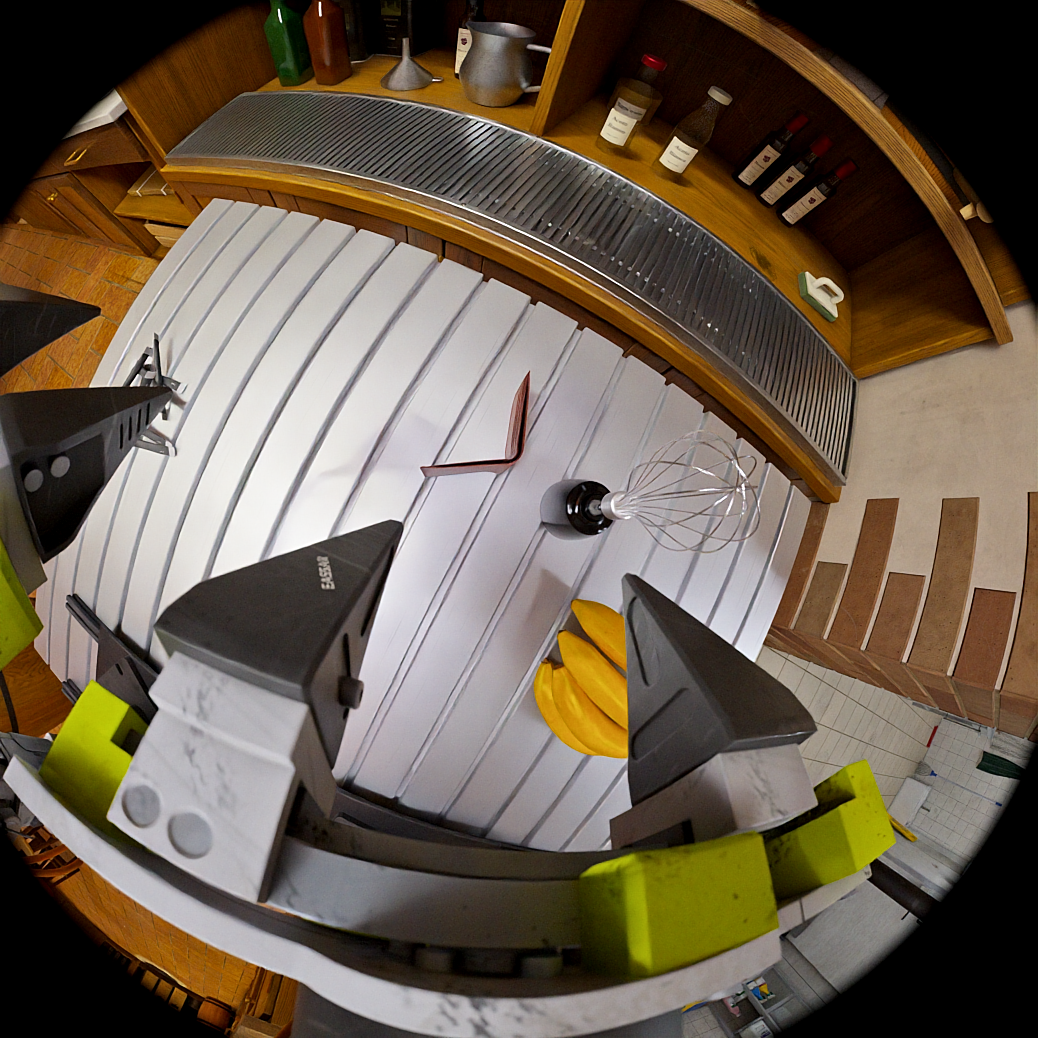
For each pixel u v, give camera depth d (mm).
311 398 326
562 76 259
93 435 51
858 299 449
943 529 255
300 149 319
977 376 202
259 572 56
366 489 335
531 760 370
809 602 463
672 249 389
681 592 382
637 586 95
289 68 266
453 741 347
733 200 432
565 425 358
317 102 314
